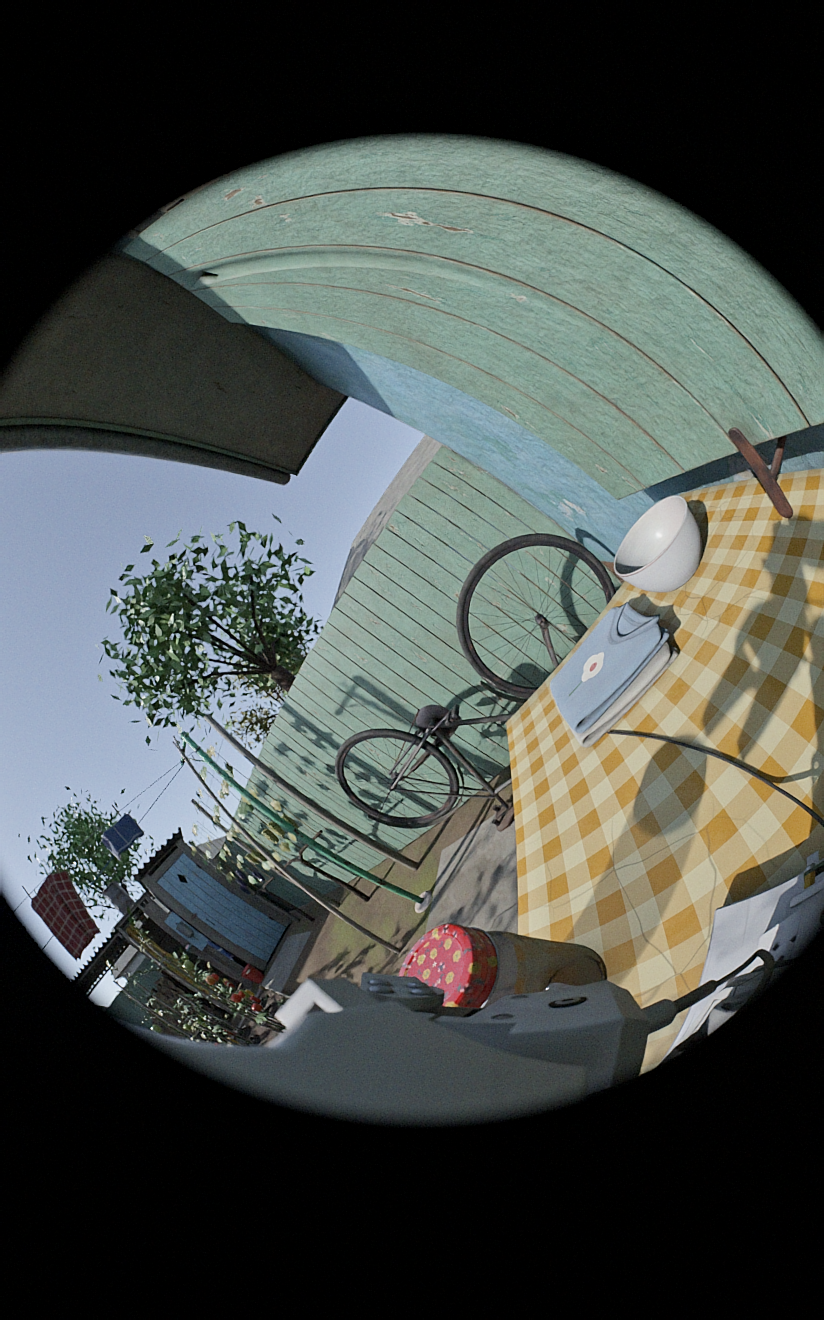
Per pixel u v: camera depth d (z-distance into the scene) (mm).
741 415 120
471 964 85
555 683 424
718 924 51
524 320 213
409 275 202
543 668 1681
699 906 79
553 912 181
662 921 94
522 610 1605
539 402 368
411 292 239
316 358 965
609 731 304
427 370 456
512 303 194
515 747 486
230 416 1105
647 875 137
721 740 156
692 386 145
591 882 177
